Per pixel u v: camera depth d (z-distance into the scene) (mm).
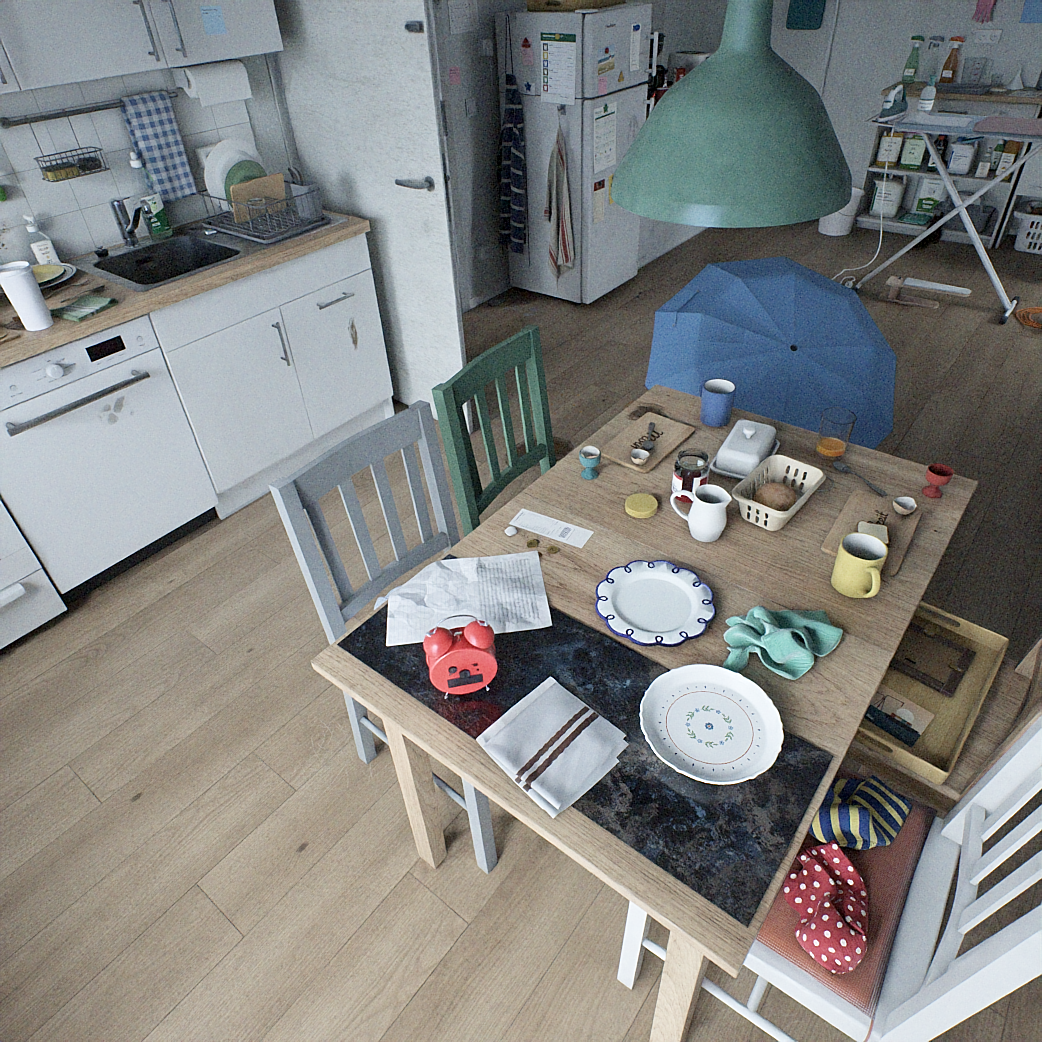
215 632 2350
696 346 2770
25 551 2213
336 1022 1482
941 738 1414
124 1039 1476
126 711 2119
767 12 853
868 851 1211
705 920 906
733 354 2729
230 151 2671
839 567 1311
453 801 1850
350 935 1611
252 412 2679
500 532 1516
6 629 2256
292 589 2492
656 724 1118
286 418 2811
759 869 949
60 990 1552
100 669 2249
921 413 3196
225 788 1909
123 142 2558
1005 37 4432
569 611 1330
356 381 3028
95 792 1917
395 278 3015
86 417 2223
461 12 3513
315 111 2849
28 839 1823
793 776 1050
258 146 2956
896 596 1323
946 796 1359
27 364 2041
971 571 2415
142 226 2707
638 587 1358
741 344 2739
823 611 1298
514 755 1085
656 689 1158
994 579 2381
